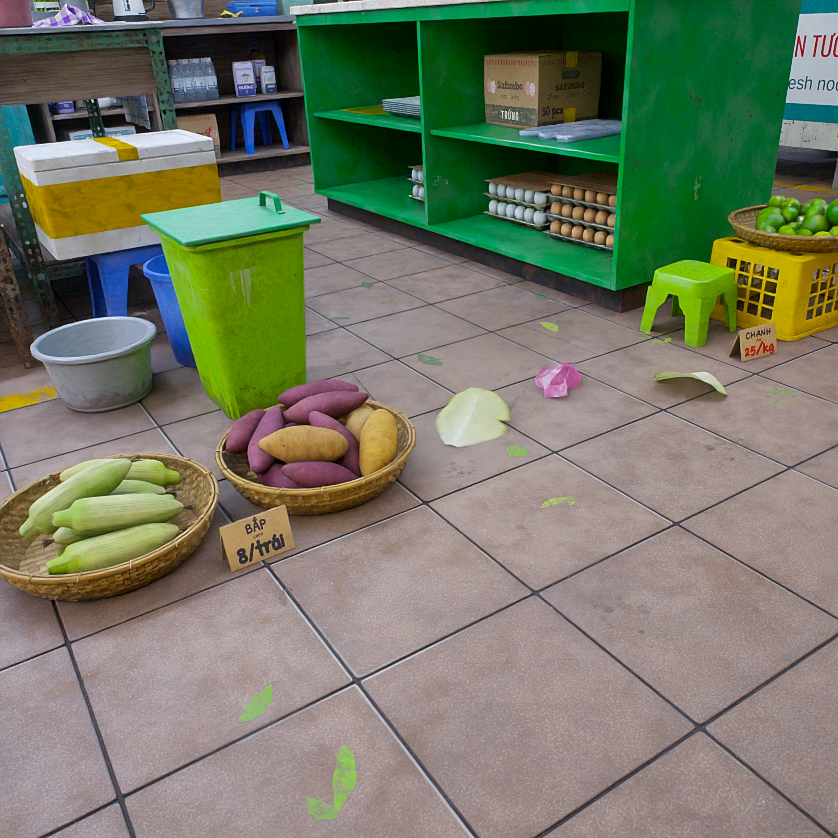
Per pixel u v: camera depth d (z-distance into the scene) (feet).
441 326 7.157
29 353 6.654
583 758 2.963
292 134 16.180
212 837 2.749
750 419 5.293
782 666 3.327
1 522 4.271
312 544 4.256
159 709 3.274
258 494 4.380
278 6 15.568
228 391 5.518
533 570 3.970
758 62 6.921
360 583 3.941
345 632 3.631
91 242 6.451
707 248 7.465
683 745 2.996
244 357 5.436
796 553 3.995
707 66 6.610
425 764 2.972
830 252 6.346
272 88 15.127
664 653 3.422
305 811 2.820
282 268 5.306
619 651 3.445
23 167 6.451
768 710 3.125
